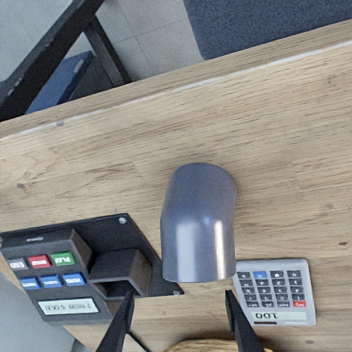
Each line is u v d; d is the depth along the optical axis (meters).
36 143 0.463
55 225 0.561
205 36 0.636
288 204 0.465
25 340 0.903
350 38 0.329
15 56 1.288
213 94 0.381
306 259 0.529
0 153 0.484
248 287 0.568
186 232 0.395
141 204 0.506
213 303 0.643
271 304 0.581
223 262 0.400
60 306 0.613
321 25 0.595
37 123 0.455
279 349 0.717
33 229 0.576
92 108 0.426
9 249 0.583
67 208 0.536
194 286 0.617
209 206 0.401
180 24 1.130
